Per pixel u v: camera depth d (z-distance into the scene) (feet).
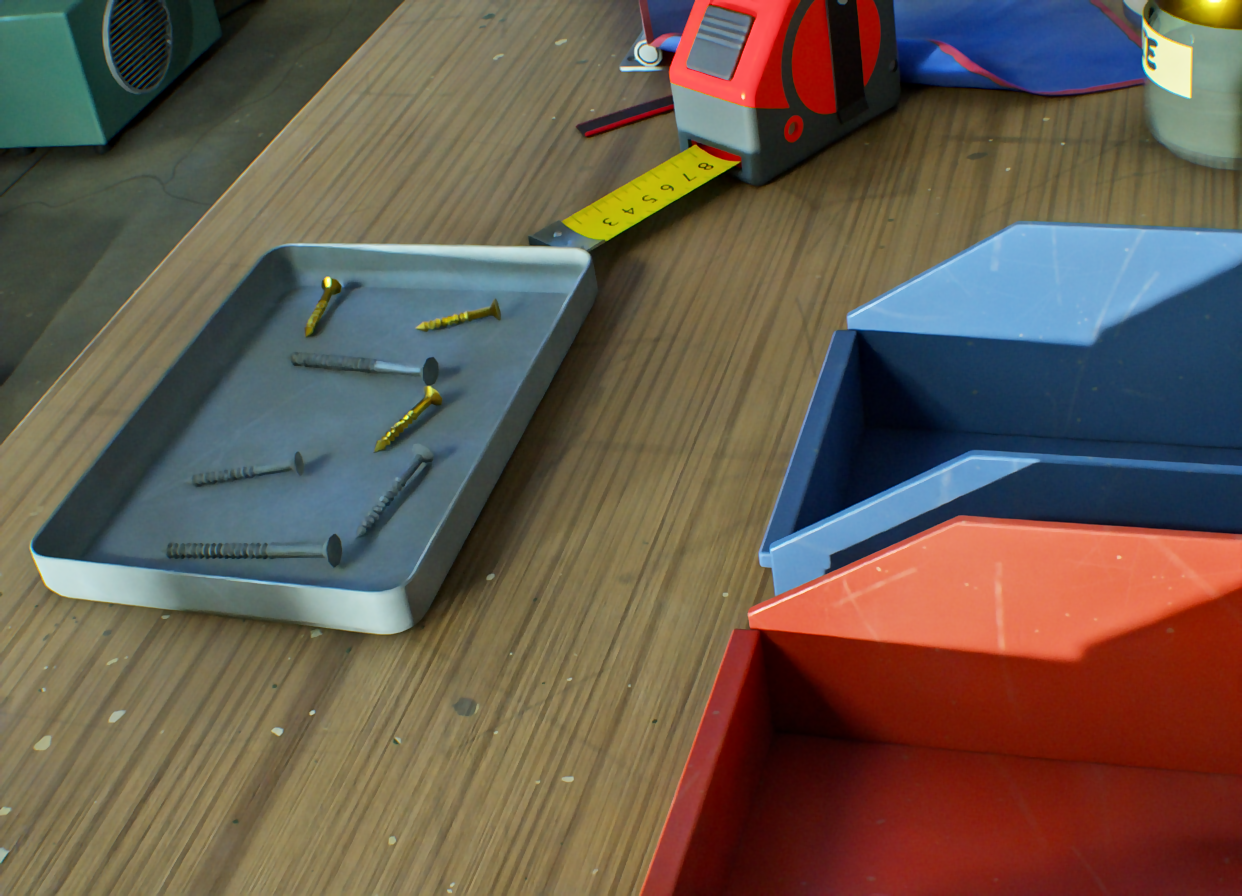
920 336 1.589
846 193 2.075
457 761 1.411
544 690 1.464
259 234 2.218
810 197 2.080
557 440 1.752
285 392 1.883
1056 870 1.213
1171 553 1.144
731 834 1.252
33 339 8.164
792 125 2.112
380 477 1.729
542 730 1.426
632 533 1.616
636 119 2.311
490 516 1.668
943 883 1.221
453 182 2.251
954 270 1.535
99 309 8.297
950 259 1.532
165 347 2.022
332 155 2.377
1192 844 1.210
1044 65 2.279
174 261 2.196
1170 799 1.247
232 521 1.706
